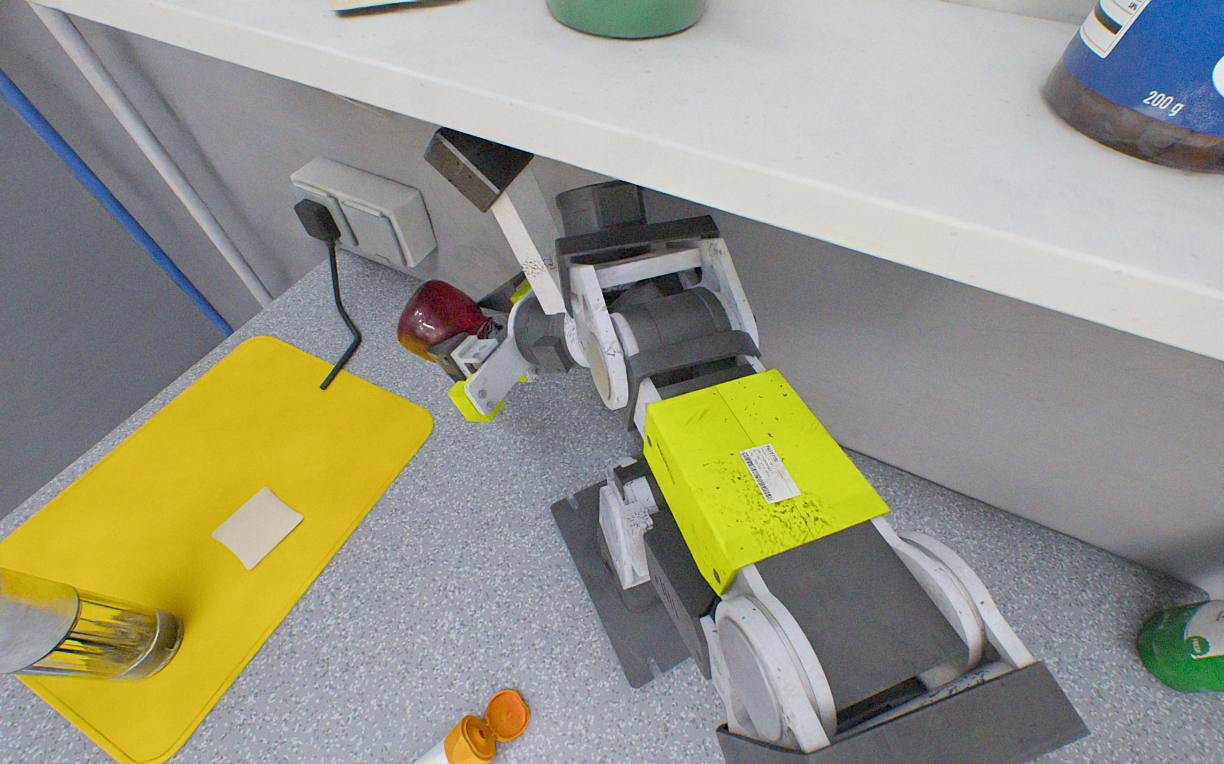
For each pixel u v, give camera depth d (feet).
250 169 2.234
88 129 2.673
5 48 2.414
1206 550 1.438
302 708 1.307
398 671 1.362
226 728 1.279
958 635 0.499
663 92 0.612
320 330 2.070
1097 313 0.478
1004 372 1.301
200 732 1.272
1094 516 1.532
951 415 1.487
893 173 0.518
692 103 0.597
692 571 0.873
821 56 0.685
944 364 1.365
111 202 2.776
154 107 2.206
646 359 0.734
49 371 3.585
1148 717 1.341
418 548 1.557
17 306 3.300
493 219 1.751
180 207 2.901
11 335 3.327
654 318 0.778
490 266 1.968
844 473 0.616
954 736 0.434
